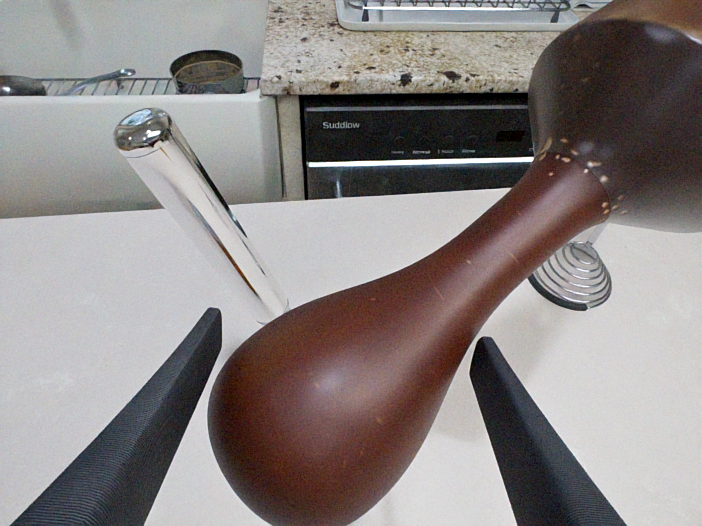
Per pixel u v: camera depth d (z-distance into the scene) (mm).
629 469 356
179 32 1039
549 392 396
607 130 107
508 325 441
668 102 98
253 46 1079
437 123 751
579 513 63
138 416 70
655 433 376
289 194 893
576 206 111
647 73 99
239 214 528
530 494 74
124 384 385
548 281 480
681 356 426
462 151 802
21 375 386
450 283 106
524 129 776
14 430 356
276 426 87
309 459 86
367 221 530
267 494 87
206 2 995
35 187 770
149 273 465
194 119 694
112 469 61
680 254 515
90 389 381
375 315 99
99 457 62
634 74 101
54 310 431
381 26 775
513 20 833
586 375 409
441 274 107
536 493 72
